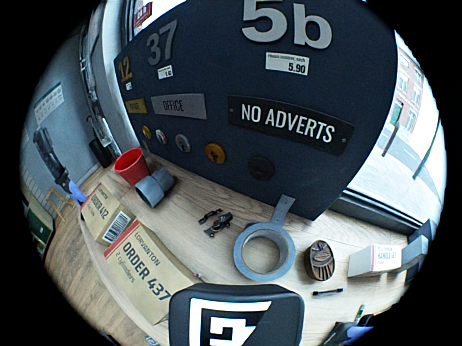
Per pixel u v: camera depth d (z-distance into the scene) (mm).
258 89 145
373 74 53
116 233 204
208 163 307
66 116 624
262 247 227
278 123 160
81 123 927
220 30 104
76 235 565
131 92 280
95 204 207
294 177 207
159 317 74
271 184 246
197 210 294
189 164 358
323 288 137
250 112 169
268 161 210
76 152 966
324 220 253
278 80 126
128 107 338
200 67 156
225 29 101
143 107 290
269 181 244
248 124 184
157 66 182
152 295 102
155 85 220
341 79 84
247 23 86
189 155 328
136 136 461
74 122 800
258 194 288
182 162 373
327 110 117
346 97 94
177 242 233
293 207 257
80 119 887
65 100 499
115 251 140
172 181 321
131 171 284
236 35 104
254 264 202
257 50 110
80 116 870
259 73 130
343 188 164
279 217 270
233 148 236
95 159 1335
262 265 199
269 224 221
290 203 249
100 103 464
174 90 208
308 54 87
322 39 64
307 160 174
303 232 241
